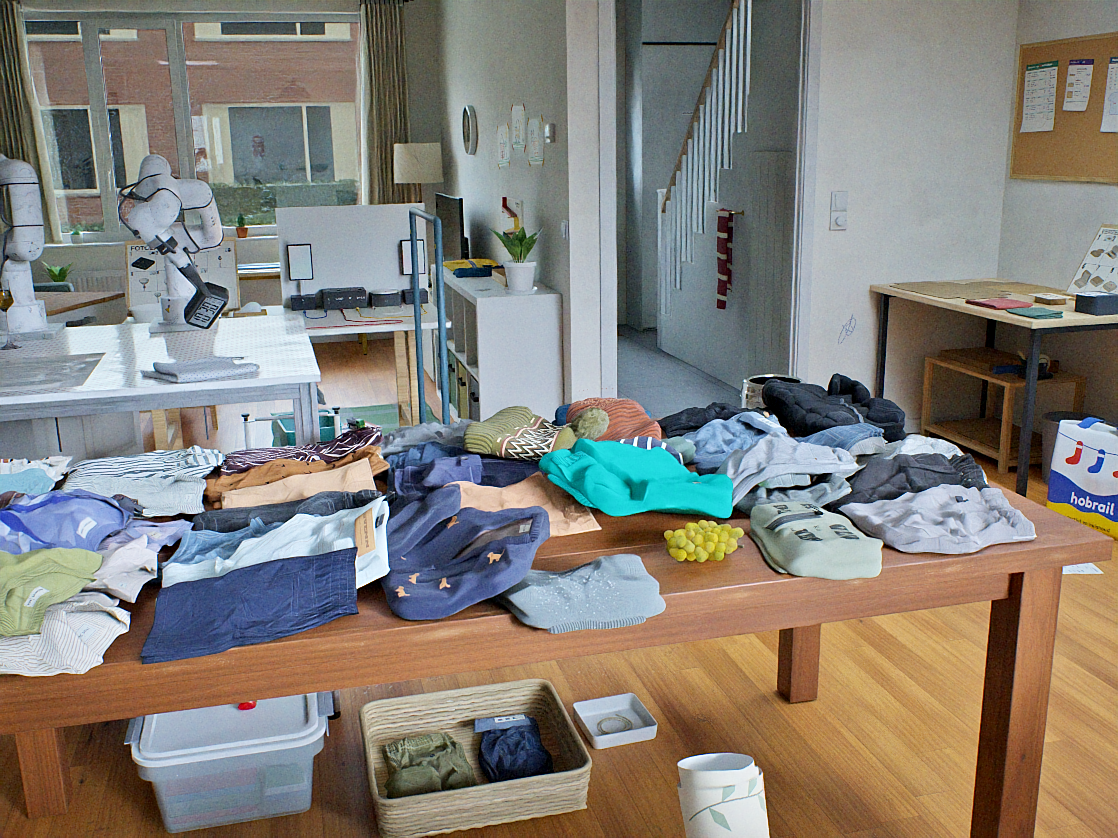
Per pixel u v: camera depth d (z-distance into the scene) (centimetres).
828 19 466.2
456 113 716.0
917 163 492.9
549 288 497.4
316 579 156.6
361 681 158.9
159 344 292.2
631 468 190.0
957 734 259.7
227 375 248.0
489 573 151.8
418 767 240.9
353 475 208.2
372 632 149.1
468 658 162.3
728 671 293.0
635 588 153.6
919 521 176.3
